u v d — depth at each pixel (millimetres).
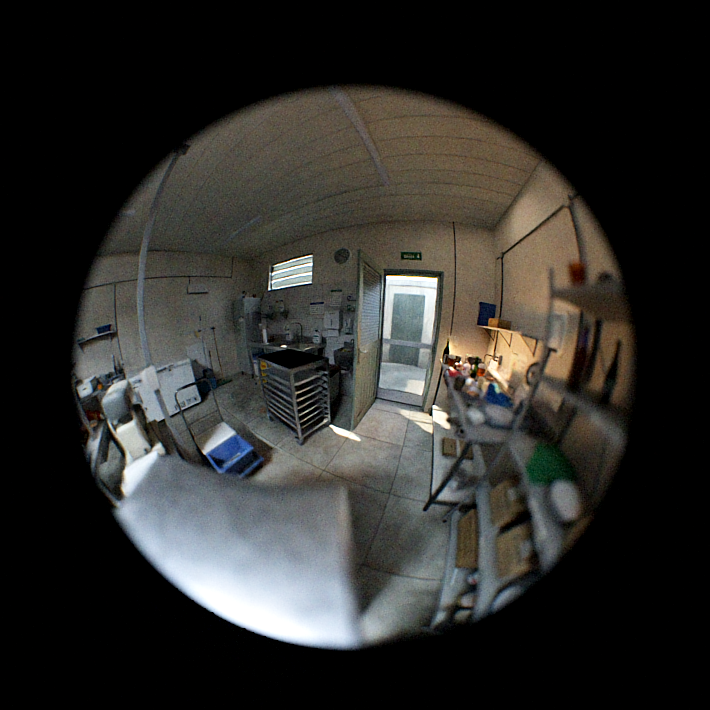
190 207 651
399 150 507
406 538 716
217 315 2628
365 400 2204
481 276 1529
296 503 301
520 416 465
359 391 1917
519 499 337
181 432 1330
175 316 1756
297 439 1615
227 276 2578
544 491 209
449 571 341
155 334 1438
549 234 357
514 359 1090
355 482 1244
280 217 1540
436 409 2087
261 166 567
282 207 1315
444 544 604
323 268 2360
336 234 2094
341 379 2815
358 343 1625
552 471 257
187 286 1818
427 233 1622
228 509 228
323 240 2203
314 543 208
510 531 247
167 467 243
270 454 1448
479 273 1528
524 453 407
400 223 1704
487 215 996
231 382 3005
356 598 114
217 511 210
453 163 491
